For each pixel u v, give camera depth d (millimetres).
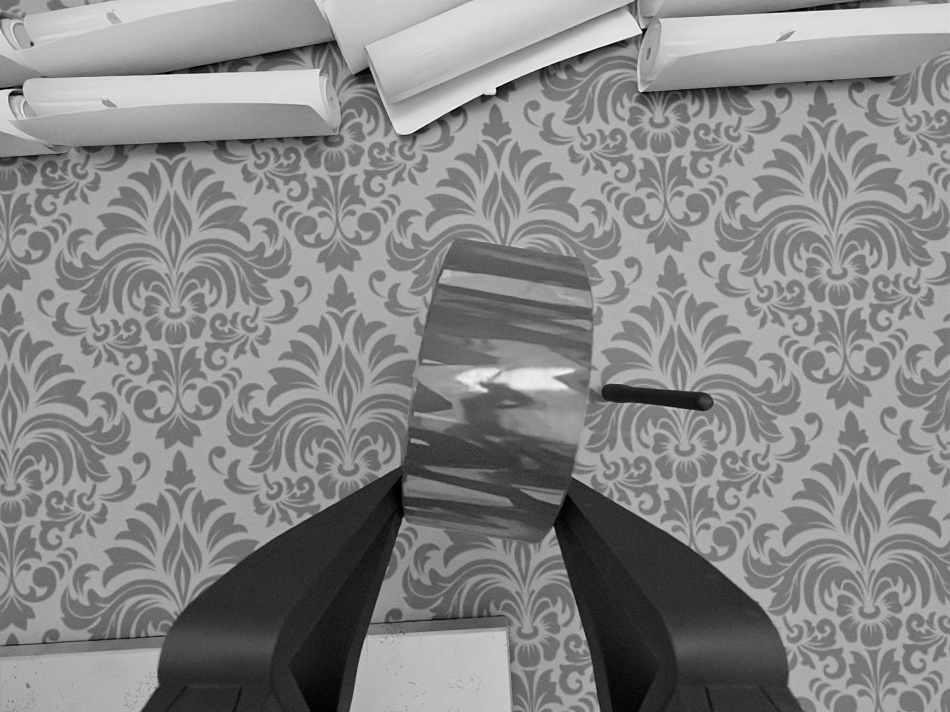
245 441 209
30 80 190
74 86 188
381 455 209
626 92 217
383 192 215
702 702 52
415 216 214
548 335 90
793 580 206
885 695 204
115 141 203
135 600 206
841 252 213
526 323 91
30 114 196
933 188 215
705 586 63
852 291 212
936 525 207
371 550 101
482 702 192
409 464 92
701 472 209
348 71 217
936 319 212
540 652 205
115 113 183
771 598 206
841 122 216
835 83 217
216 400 210
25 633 205
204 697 52
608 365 211
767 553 207
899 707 204
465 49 190
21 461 209
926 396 210
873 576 206
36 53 185
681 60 184
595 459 209
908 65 203
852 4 219
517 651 205
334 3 174
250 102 178
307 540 77
